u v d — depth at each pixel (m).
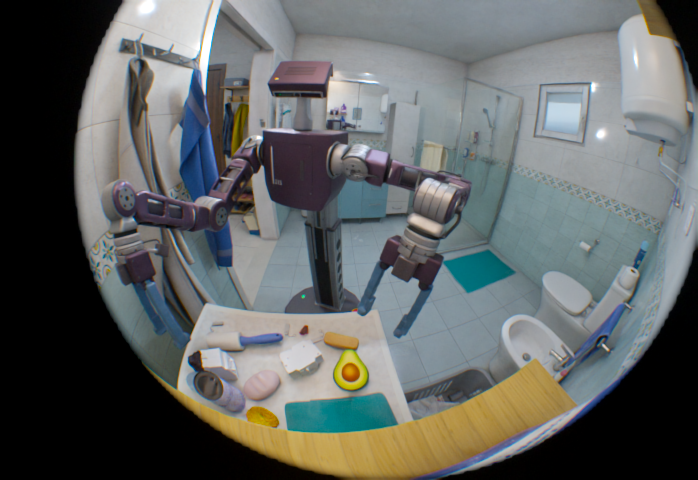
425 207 0.285
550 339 0.609
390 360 0.352
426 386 0.554
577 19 0.824
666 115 0.212
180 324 0.325
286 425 0.123
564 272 1.211
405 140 2.517
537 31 1.268
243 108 2.062
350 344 0.365
